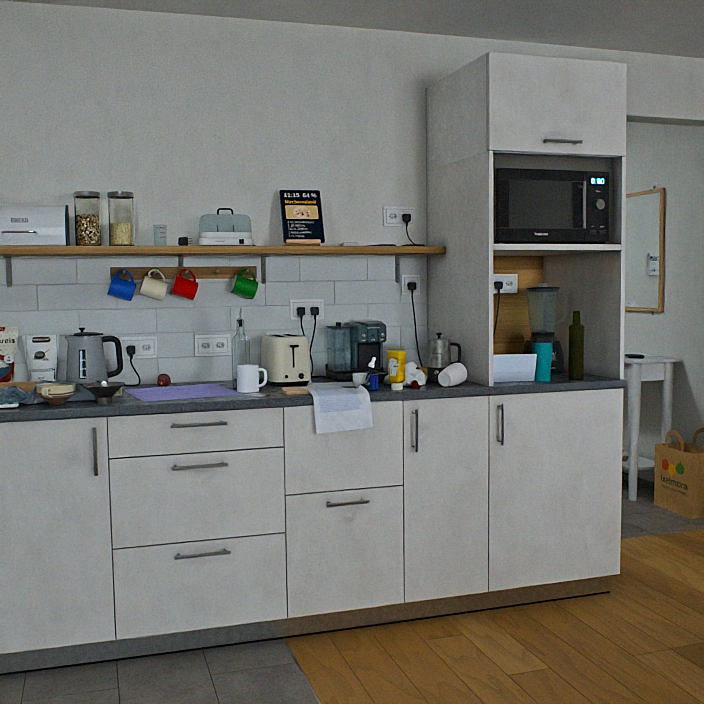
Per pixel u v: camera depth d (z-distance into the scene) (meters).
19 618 2.731
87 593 2.790
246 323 3.499
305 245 3.383
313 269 3.567
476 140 3.199
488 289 3.149
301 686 2.706
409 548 3.125
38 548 2.733
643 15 3.414
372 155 3.615
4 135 3.177
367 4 3.257
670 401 4.963
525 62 3.119
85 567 2.782
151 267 3.356
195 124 3.385
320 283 3.580
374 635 3.098
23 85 3.183
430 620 3.230
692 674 2.742
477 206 3.212
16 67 3.171
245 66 3.426
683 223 4.878
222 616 2.933
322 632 3.121
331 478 3.014
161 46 3.323
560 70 3.165
